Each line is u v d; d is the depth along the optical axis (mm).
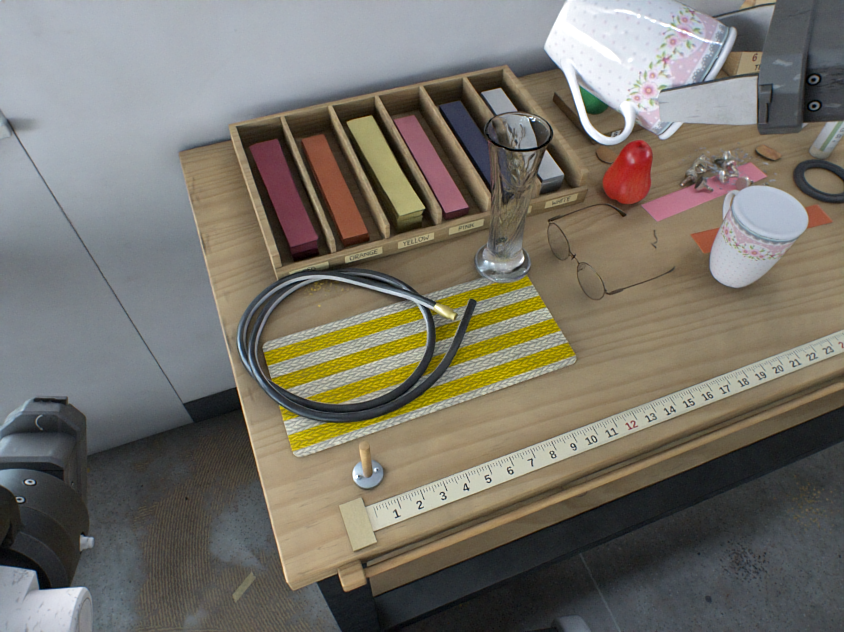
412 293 766
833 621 1333
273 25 851
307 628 1300
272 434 682
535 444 681
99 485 1458
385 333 755
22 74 781
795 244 860
